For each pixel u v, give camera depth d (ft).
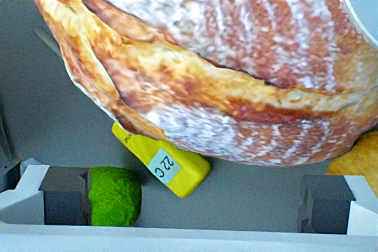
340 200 0.518
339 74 1.204
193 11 1.130
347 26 1.152
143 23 1.158
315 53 1.165
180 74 1.199
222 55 1.148
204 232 0.407
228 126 1.257
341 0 0.933
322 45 1.160
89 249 0.381
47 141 2.237
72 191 0.518
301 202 1.717
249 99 1.210
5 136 2.370
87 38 1.275
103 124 2.016
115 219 1.908
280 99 1.217
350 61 1.196
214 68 1.182
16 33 2.022
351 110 1.270
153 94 1.252
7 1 1.966
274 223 1.816
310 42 1.152
